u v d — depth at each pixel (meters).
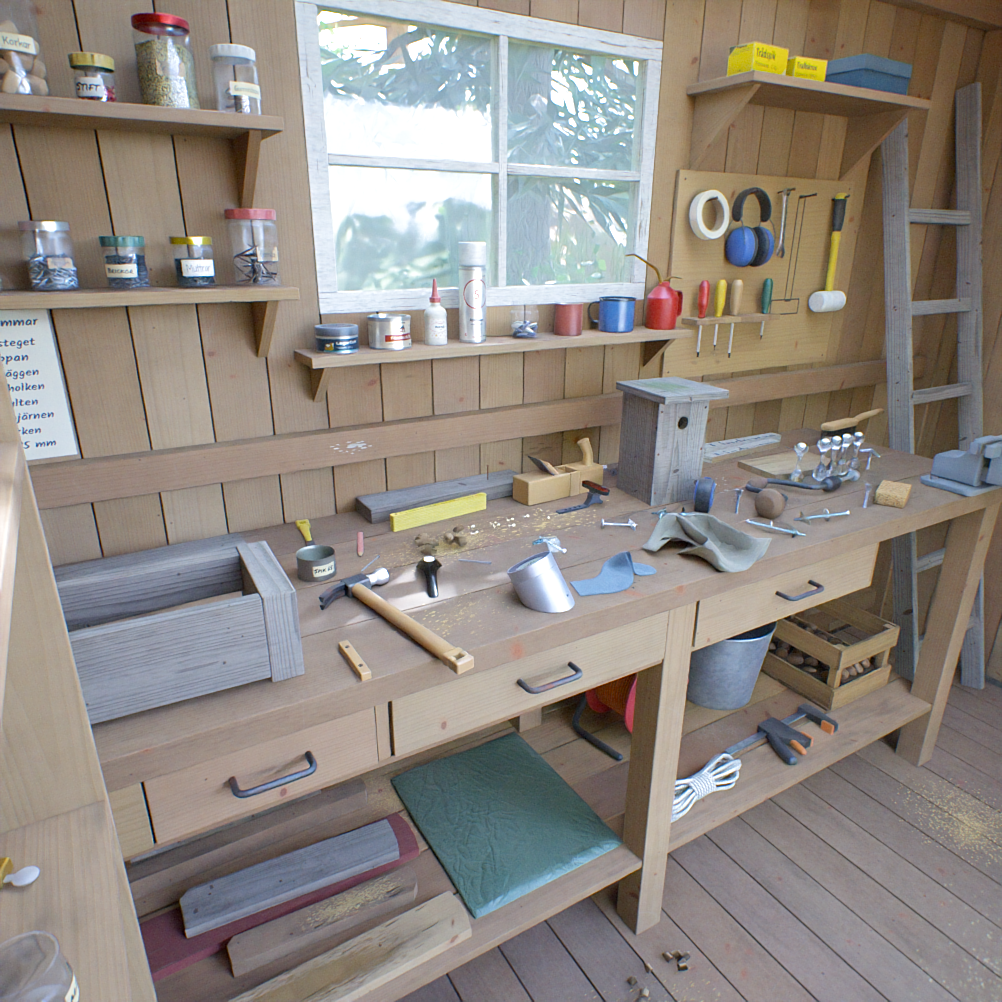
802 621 2.312
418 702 1.054
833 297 2.069
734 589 1.364
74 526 1.307
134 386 1.286
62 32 1.087
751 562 1.290
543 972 1.503
